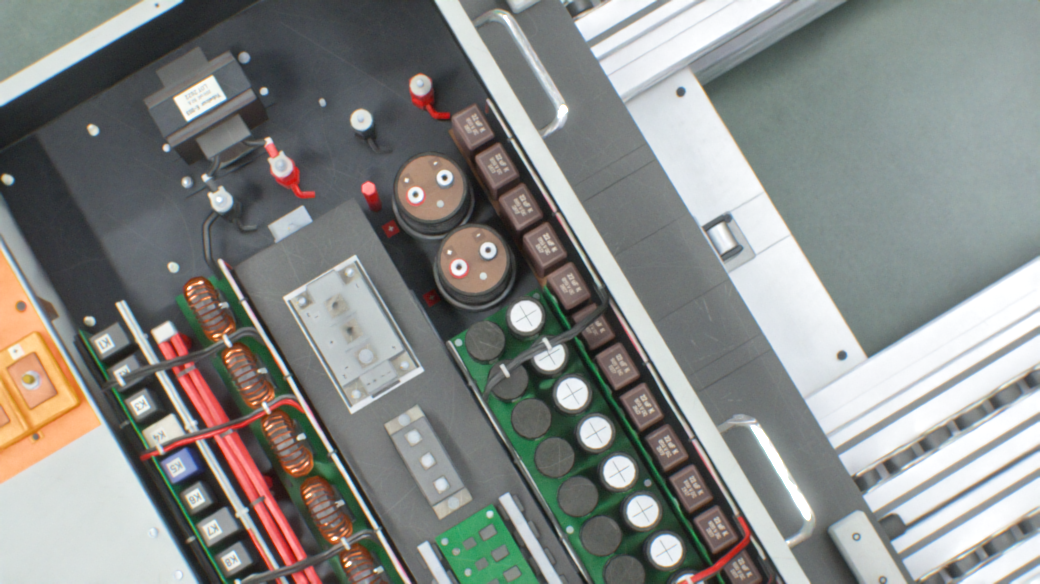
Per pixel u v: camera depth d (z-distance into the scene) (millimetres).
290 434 1765
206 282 1790
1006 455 1916
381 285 1810
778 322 2006
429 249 1884
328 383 1801
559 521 1807
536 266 1834
